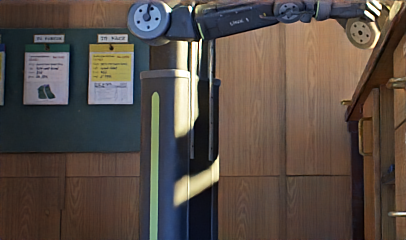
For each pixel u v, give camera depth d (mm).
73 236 4069
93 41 4156
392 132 2959
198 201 2519
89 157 4111
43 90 4100
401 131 2169
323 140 4125
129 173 4103
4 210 4081
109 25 4183
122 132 4108
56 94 4098
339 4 2309
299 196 4095
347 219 4084
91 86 4103
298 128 4131
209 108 2592
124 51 4124
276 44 4176
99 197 4090
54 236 4069
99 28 4164
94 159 4110
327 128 4132
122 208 4085
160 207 2437
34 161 4107
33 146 4099
